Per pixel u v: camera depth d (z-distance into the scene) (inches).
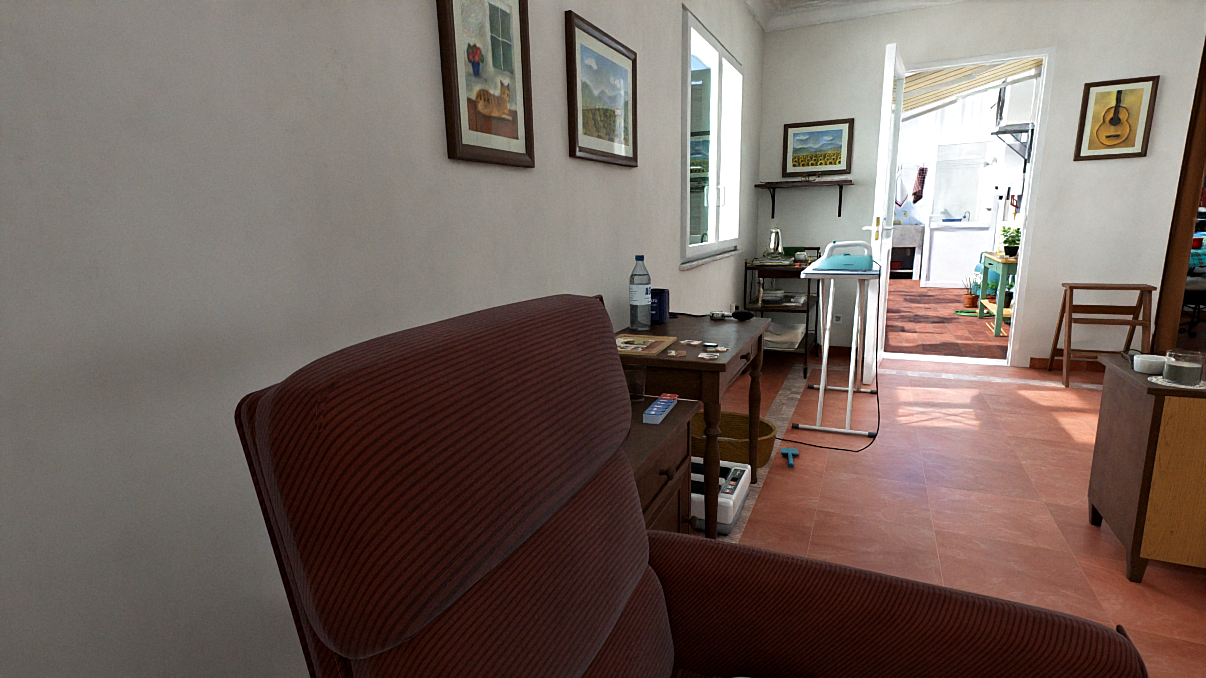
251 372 39.19
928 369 176.54
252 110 38.26
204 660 37.73
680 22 113.71
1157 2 151.78
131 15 32.12
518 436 24.96
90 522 31.77
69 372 30.53
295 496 18.65
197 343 36.01
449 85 53.90
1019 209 284.00
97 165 31.08
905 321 252.25
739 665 38.51
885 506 95.97
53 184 29.54
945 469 109.07
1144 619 69.48
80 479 31.24
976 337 218.02
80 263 30.66
